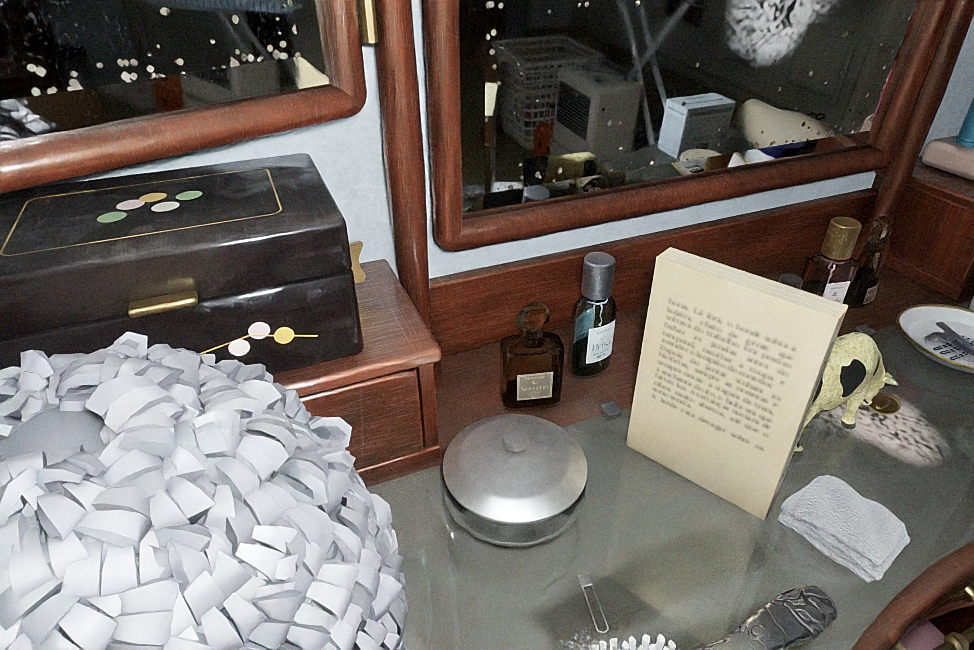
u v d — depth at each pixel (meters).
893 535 0.406
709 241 0.663
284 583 0.193
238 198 0.386
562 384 0.568
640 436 0.478
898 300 0.687
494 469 0.399
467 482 0.395
